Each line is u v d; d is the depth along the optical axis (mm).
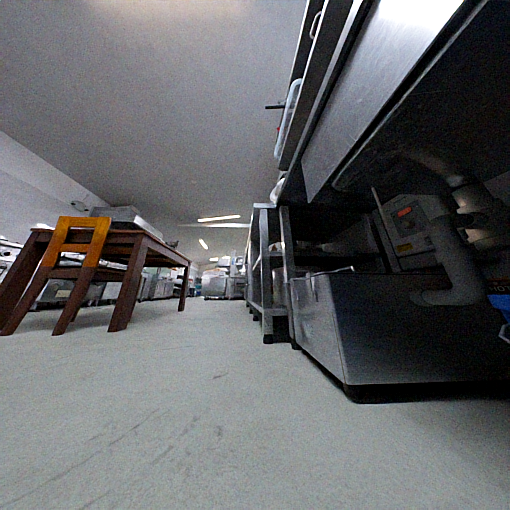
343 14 664
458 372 322
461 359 331
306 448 211
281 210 812
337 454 203
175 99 1916
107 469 186
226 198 4039
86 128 2062
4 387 348
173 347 604
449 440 223
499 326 362
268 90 1976
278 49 1648
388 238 782
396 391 334
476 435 230
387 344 335
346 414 270
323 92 386
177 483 172
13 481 174
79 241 1025
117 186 3089
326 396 318
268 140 2644
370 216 920
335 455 202
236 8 1372
